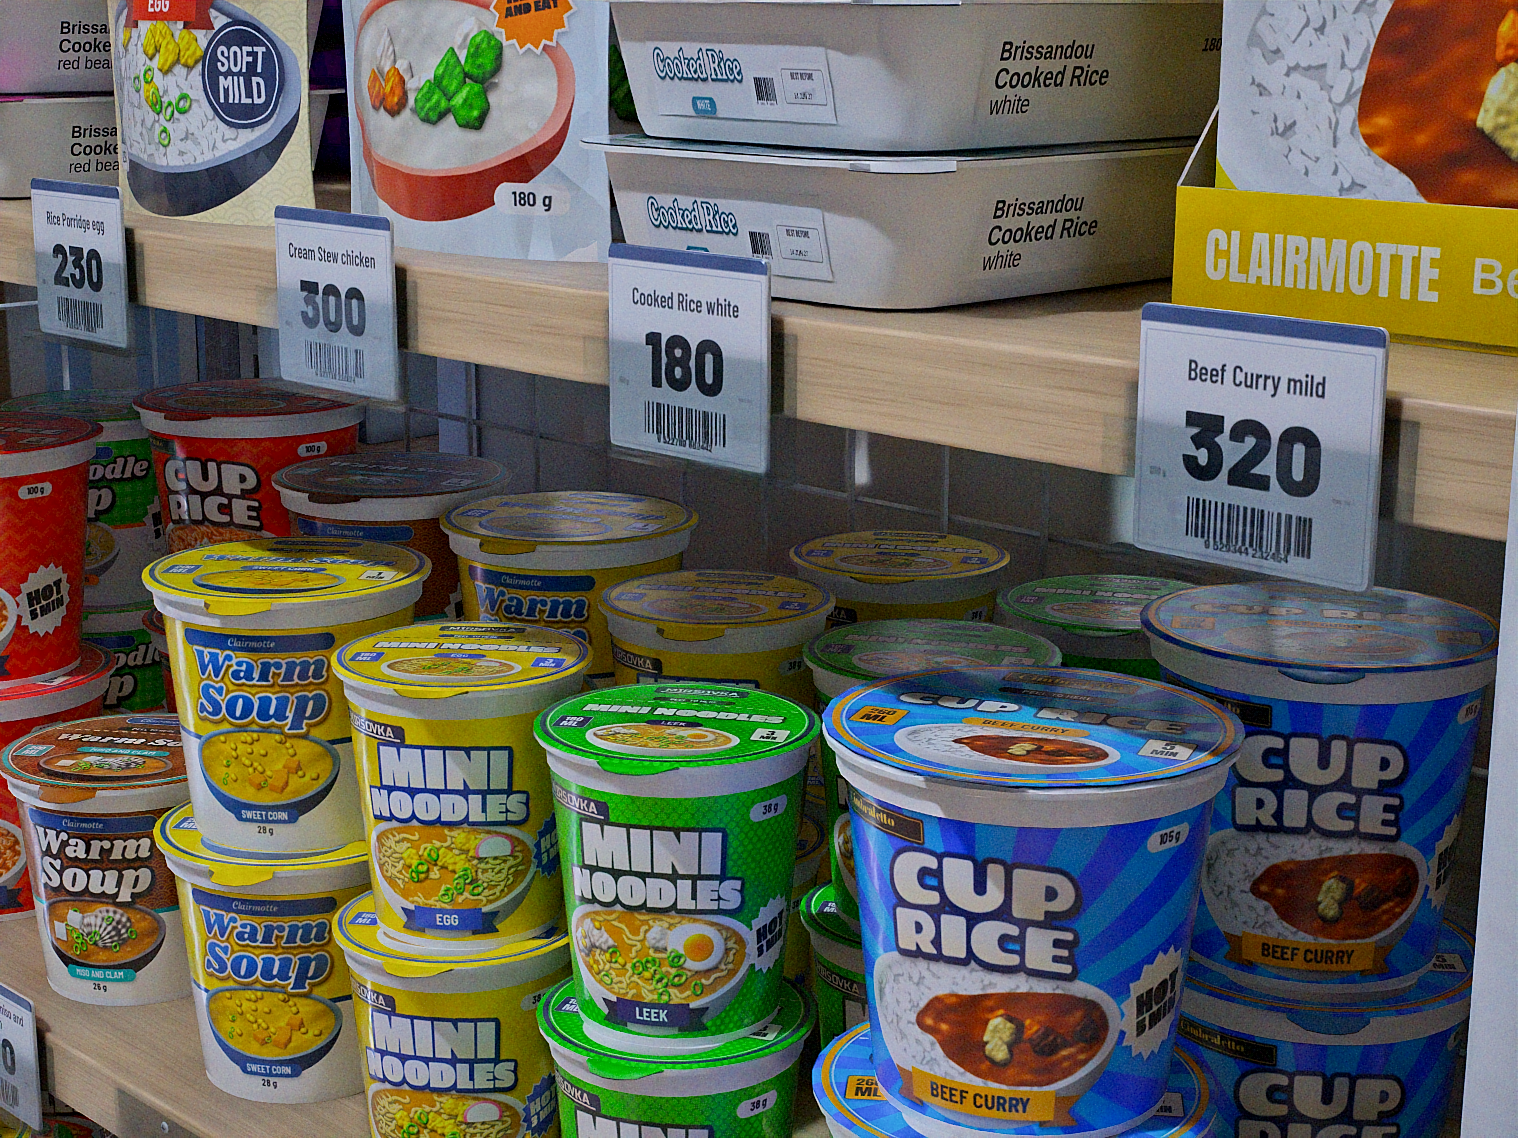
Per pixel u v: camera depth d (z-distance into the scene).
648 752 0.640
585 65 0.658
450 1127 0.736
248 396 1.049
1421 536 0.939
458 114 0.678
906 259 0.558
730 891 0.649
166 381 1.294
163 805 0.871
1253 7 0.538
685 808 0.637
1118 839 0.555
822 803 0.862
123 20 0.805
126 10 0.802
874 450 1.139
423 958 0.721
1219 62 0.614
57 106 0.853
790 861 0.667
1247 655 0.645
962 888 0.561
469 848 0.717
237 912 0.795
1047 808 0.547
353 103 0.742
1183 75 0.606
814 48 0.555
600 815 0.644
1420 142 0.514
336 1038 0.812
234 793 0.794
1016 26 0.557
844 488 1.157
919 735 0.580
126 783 0.866
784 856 0.661
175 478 1.028
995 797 0.545
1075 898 0.557
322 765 0.792
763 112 0.576
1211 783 0.567
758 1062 0.656
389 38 0.698
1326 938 0.662
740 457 0.571
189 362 1.302
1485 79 0.501
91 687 0.974
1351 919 0.660
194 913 0.807
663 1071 0.648
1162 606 0.696
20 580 0.945
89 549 1.107
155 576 0.796
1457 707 0.651
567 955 0.744
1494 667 0.659
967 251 0.565
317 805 0.795
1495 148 0.502
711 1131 0.660
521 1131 0.745
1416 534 0.940
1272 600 0.703
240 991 0.804
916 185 0.550
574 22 0.655
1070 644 0.774
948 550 0.872
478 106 0.674
